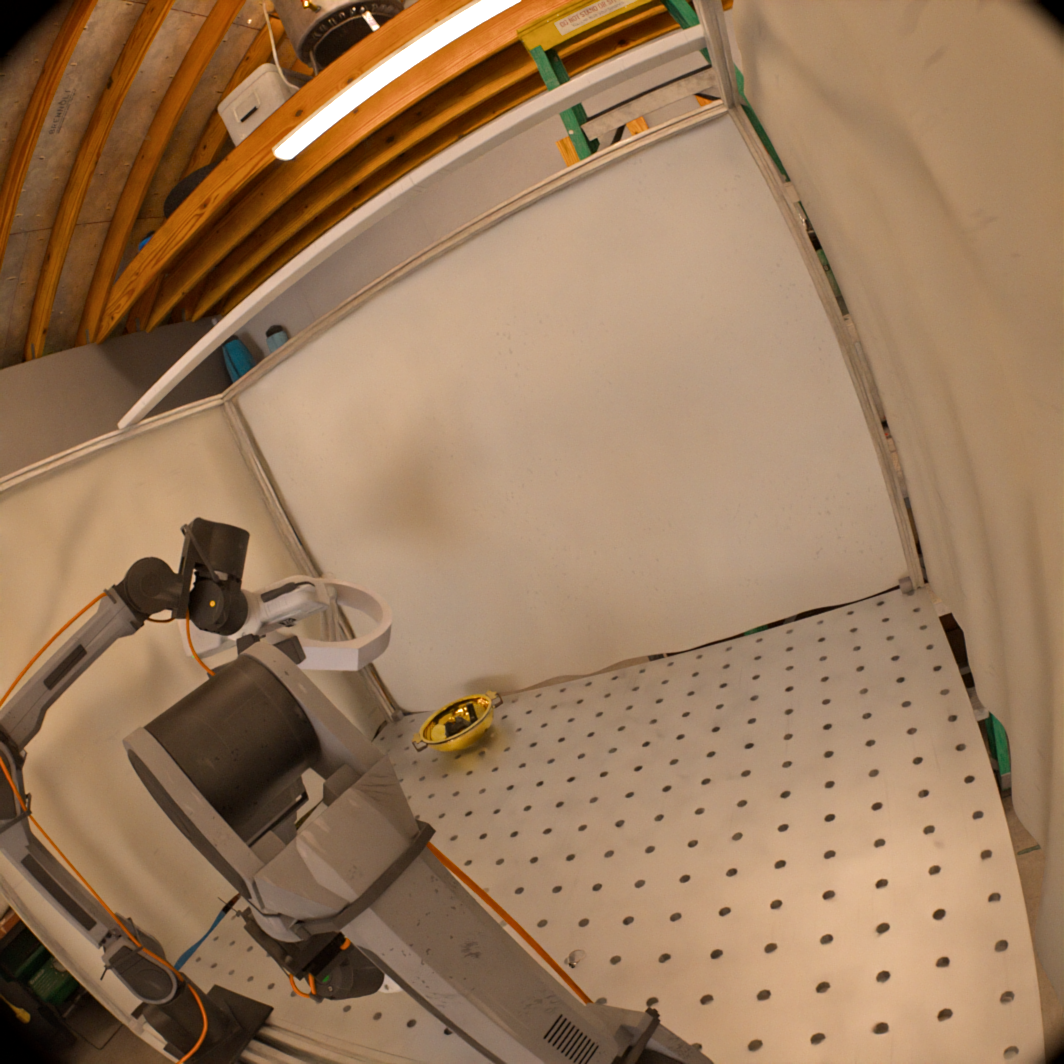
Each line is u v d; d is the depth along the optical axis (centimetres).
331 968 41.8
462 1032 21.6
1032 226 15.6
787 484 94.0
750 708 84.1
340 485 118.7
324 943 40.9
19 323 244.5
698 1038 40.7
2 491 70.6
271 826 26.6
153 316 325.5
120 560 91.4
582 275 91.1
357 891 20.3
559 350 96.7
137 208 251.0
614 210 86.4
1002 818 44.9
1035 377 20.3
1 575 70.7
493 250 94.3
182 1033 48.6
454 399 105.4
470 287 98.1
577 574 111.5
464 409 105.3
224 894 87.3
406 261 95.1
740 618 104.0
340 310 102.3
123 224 255.3
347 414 113.6
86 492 87.9
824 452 89.3
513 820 83.9
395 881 21.4
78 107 180.0
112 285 276.6
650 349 92.8
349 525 121.0
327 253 73.4
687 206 83.0
